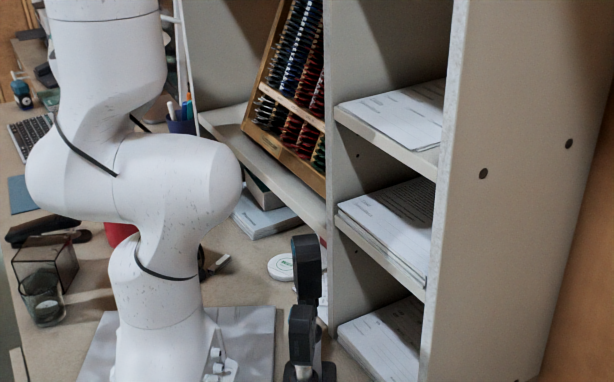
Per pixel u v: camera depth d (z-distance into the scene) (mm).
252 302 1023
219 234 1205
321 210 899
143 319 749
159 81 629
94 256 1153
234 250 1156
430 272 645
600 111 647
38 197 683
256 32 1230
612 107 654
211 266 1099
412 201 800
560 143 637
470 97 536
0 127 1708
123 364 771
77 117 617
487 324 729
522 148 607
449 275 643
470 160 575
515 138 595
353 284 902
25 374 900
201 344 797
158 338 764
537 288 751
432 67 787
